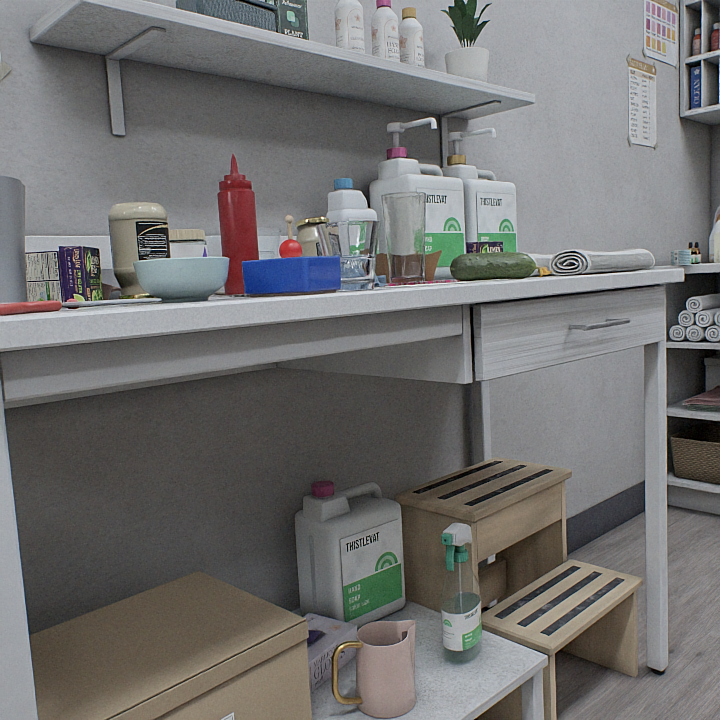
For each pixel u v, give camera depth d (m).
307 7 1.479
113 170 1.213
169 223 1.289
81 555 1.206
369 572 1.400
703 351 2.902
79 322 0.634
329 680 1.232
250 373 1.424
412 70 1.414
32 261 0.918
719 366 2.810
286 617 1.043
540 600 1.496
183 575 1.341
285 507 1.500
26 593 1.147
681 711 1.463
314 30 1.495
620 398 2.491
